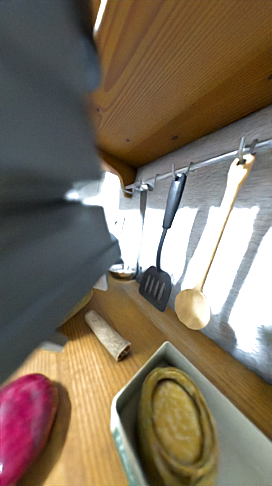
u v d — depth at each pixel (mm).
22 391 93
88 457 82
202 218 215
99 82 56
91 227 63
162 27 106
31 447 75
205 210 212
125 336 173
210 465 73
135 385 114
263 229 154
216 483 79
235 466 85
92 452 84
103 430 94
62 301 51
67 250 51
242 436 93
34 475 74
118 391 116
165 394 106
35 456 74
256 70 125
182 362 133
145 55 124
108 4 98
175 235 258
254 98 150
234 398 122
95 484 74
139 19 103
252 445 89
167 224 192
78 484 74
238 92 146
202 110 173
